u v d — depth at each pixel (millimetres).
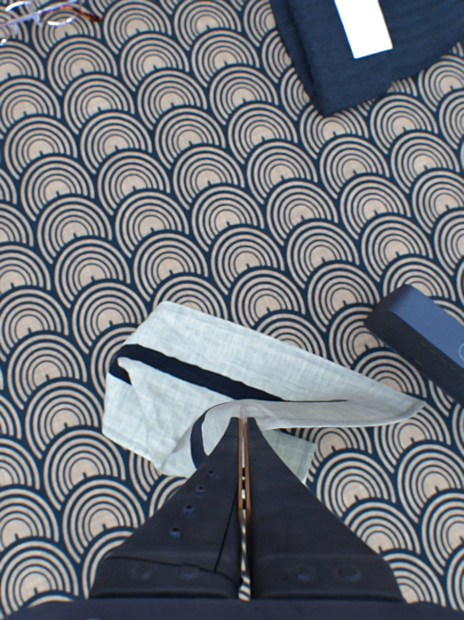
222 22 542
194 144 512
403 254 500
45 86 517
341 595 115
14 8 533
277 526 140
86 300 476
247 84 529
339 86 500
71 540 434
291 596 116
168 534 136
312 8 507
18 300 473
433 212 510
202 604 105
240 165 510
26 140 505
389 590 116
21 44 525
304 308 484
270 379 468
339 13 504
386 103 532
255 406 255
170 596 116
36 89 516
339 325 483
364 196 510
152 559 125
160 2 543
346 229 502
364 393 448
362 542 134
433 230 506
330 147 519
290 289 487
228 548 131
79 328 470
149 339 458
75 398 458
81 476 445
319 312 484
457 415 471
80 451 449
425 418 469
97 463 448
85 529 437
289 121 523
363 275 494
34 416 453
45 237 486
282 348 475
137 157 507
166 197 500
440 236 506
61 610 104
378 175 515
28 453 447
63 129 509
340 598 115
